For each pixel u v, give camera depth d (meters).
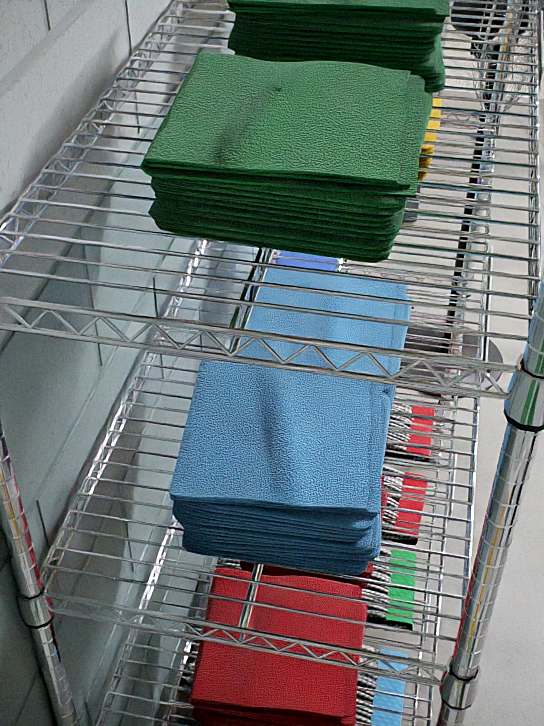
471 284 2.016
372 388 1.037
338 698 1.171
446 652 1.976
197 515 0.942
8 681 0.962
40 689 1.059
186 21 1.260
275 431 0.968
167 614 0.931
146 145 1.164
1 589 0.912
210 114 0.759
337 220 0.713
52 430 0.984
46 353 0.940
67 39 0.887
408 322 0.672
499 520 0.725
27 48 0.808
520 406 0.643
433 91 0.909
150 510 1.424
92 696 1.260
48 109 0.866
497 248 3.133
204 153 0.709
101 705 1.262
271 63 0.839
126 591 1.354
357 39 0.884
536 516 2.257
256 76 0.813
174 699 1.713
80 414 1.069
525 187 3.437
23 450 0.917
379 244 0.711
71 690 1.169
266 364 0.683
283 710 1.160
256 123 0.726
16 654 0.973
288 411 0.987
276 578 1.306
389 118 0.757
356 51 0.891
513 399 0.645
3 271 0.719
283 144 0.721
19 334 0.871
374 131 0.737
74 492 1.079
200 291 1.546
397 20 0.864
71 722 1.108
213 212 0.733
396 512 1.925
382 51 0.888
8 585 0.927
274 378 1.026
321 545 0.936
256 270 0.728
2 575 0.909
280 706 1.161
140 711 1.539
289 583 1.291
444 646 1.987
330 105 0.770
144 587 1.452
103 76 0.990
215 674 1.194
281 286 0.705
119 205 1.096
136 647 1.455
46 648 1.001
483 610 0.801
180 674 1.747
